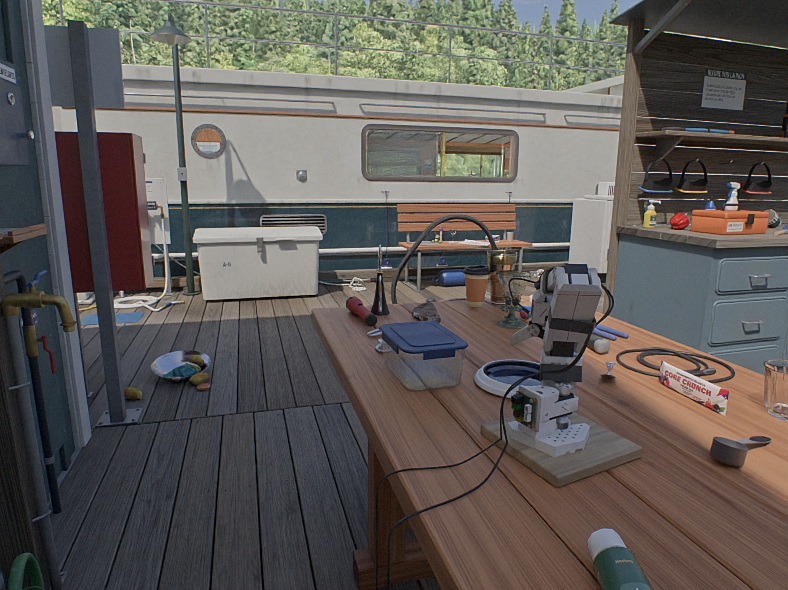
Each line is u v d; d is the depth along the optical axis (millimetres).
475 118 6053
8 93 1330
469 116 6027
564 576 485
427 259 6251
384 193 5935
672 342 1206
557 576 485
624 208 2748
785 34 2751
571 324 671
